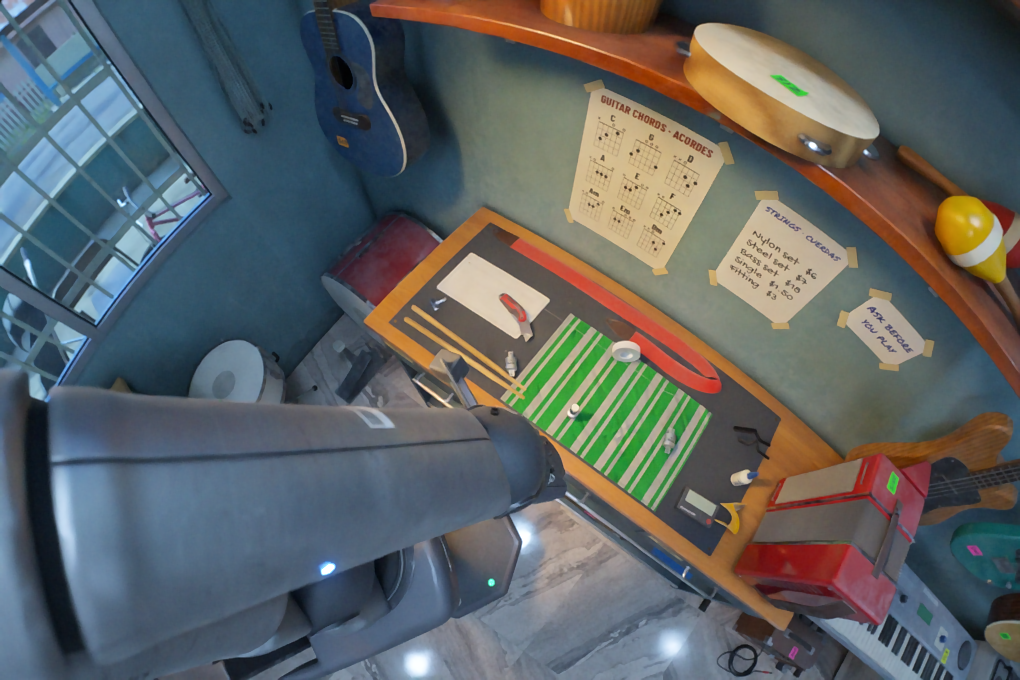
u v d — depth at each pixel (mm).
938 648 753
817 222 531
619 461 940
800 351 804
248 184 1010
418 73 762
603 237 957
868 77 277
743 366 999
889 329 569
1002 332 251
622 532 1323
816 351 765
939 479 577
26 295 563
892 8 176
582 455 943
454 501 176
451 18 371
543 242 1100
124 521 58
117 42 379
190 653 121
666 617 1591
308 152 1116
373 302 1359
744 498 923
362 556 136
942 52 173
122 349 942
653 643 1563
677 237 798
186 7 416
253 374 1167
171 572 67
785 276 677
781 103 248
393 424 156
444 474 168
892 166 307
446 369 313
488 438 212
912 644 778
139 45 421
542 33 342
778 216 580
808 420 962
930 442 580
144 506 63
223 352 1189
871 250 488
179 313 1085
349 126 820
